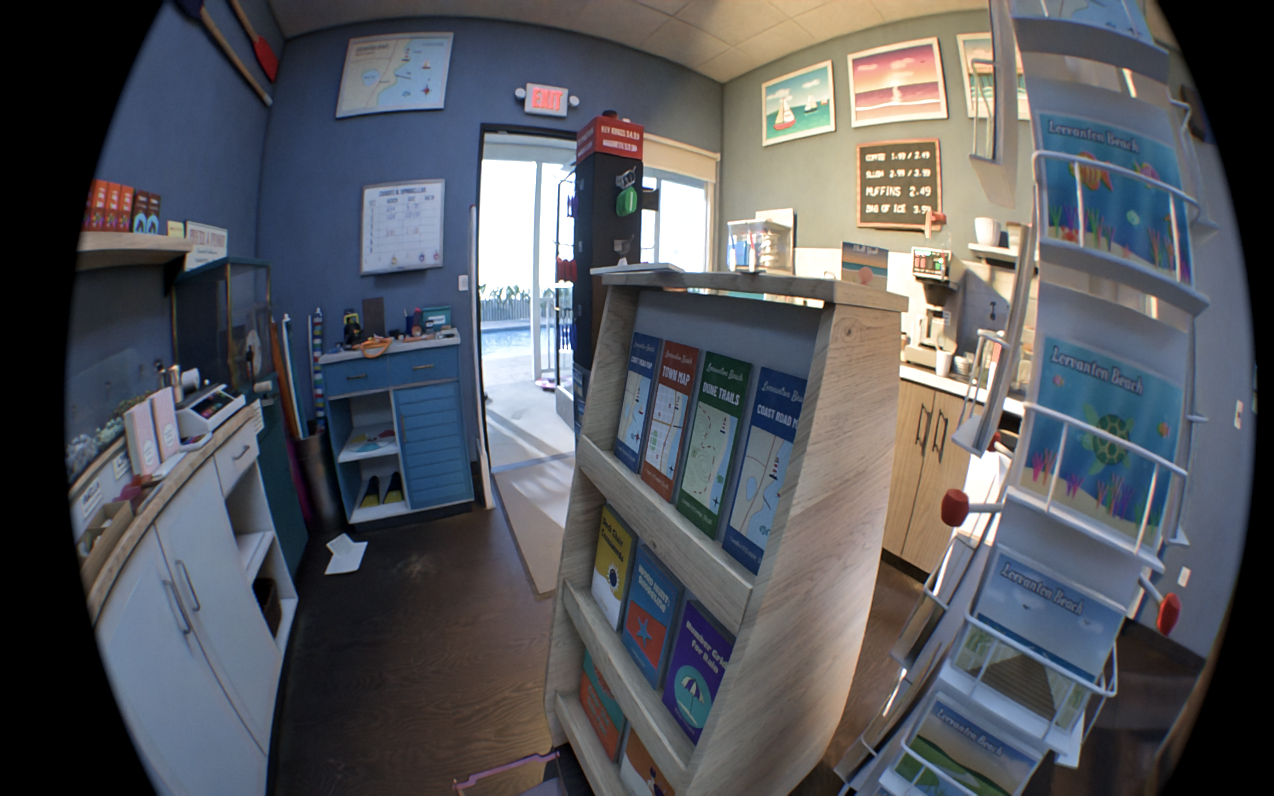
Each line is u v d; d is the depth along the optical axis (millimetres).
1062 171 129
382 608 1287
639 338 781
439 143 1948
